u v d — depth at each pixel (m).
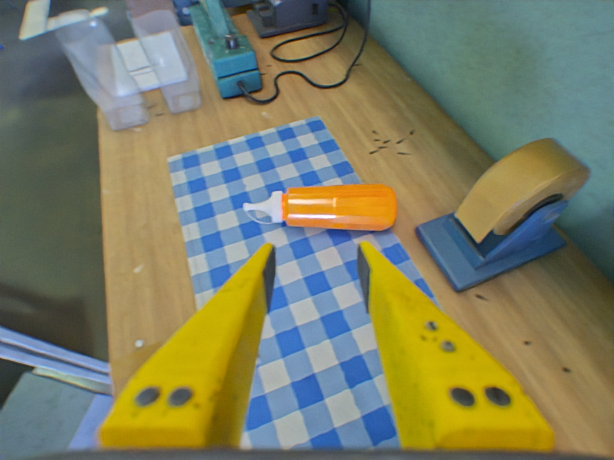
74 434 0.801
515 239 0.349
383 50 0.704
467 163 0.517
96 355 1.147
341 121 0.581
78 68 2.173
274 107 0.609
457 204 0.474
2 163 1.698
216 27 0.605
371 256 0.123
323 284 0.412
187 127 0.587
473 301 0.394
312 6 0.722
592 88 0.361
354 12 0.791
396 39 0.671
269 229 0.460
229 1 0.806
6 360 1.146
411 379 0.066
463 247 0.403
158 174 0.527
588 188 0.402
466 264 0.401
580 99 0.377
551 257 0.423
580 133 0.390
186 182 0.514
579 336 0.367
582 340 0.365
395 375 0.079
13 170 1.666
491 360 0.064
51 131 1.824
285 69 0.677
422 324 0.077
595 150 0.380
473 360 0.064
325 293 0.406
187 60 0.709
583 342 0.364
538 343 0.365
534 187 0.293
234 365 0.073
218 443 0.060
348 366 0.358
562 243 0.412
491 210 0.327
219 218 0.474
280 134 0.567
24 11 2.701
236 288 0.099
